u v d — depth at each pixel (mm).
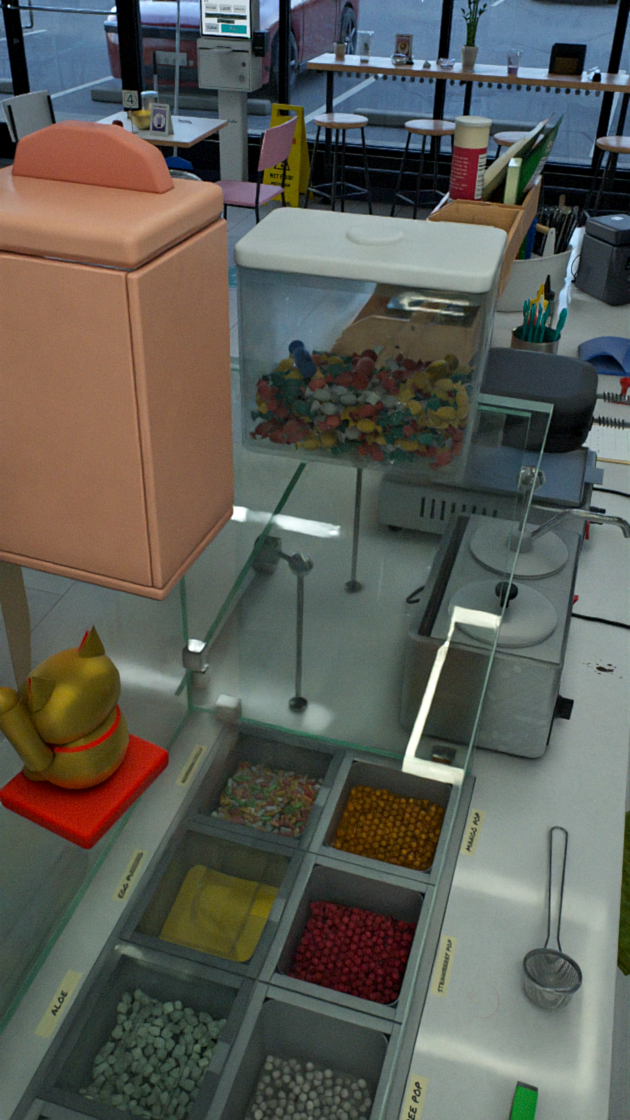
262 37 6160
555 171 6414
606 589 1650
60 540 704
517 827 1227
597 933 1105
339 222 848
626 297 2773
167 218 590
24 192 617
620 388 2319
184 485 693
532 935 1101
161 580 692
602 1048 995
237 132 6599
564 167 6385
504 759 1322
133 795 544
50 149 631
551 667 1214
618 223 2735
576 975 1061
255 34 6163
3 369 637
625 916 2094
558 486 1704
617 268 2715
